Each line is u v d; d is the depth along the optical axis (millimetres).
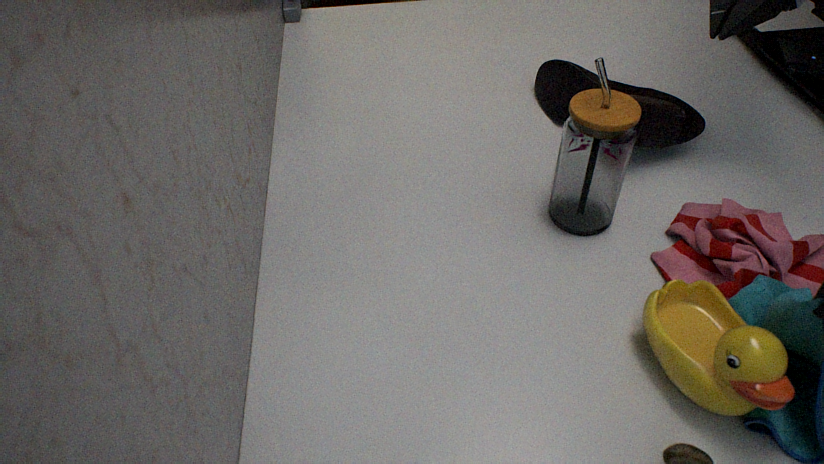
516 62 967
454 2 1143
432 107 877
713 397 482
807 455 483
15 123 227
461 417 517
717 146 789
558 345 569
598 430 505
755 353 446
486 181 750
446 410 522
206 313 445
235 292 538
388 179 758
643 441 497
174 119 414
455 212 709
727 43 994
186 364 391
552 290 618
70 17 279
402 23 1083
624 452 491
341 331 587
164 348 355
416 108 876
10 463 205
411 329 587
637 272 633
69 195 262
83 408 256
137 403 311
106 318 285
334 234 687
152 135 369
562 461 487
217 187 510
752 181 736
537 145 802
